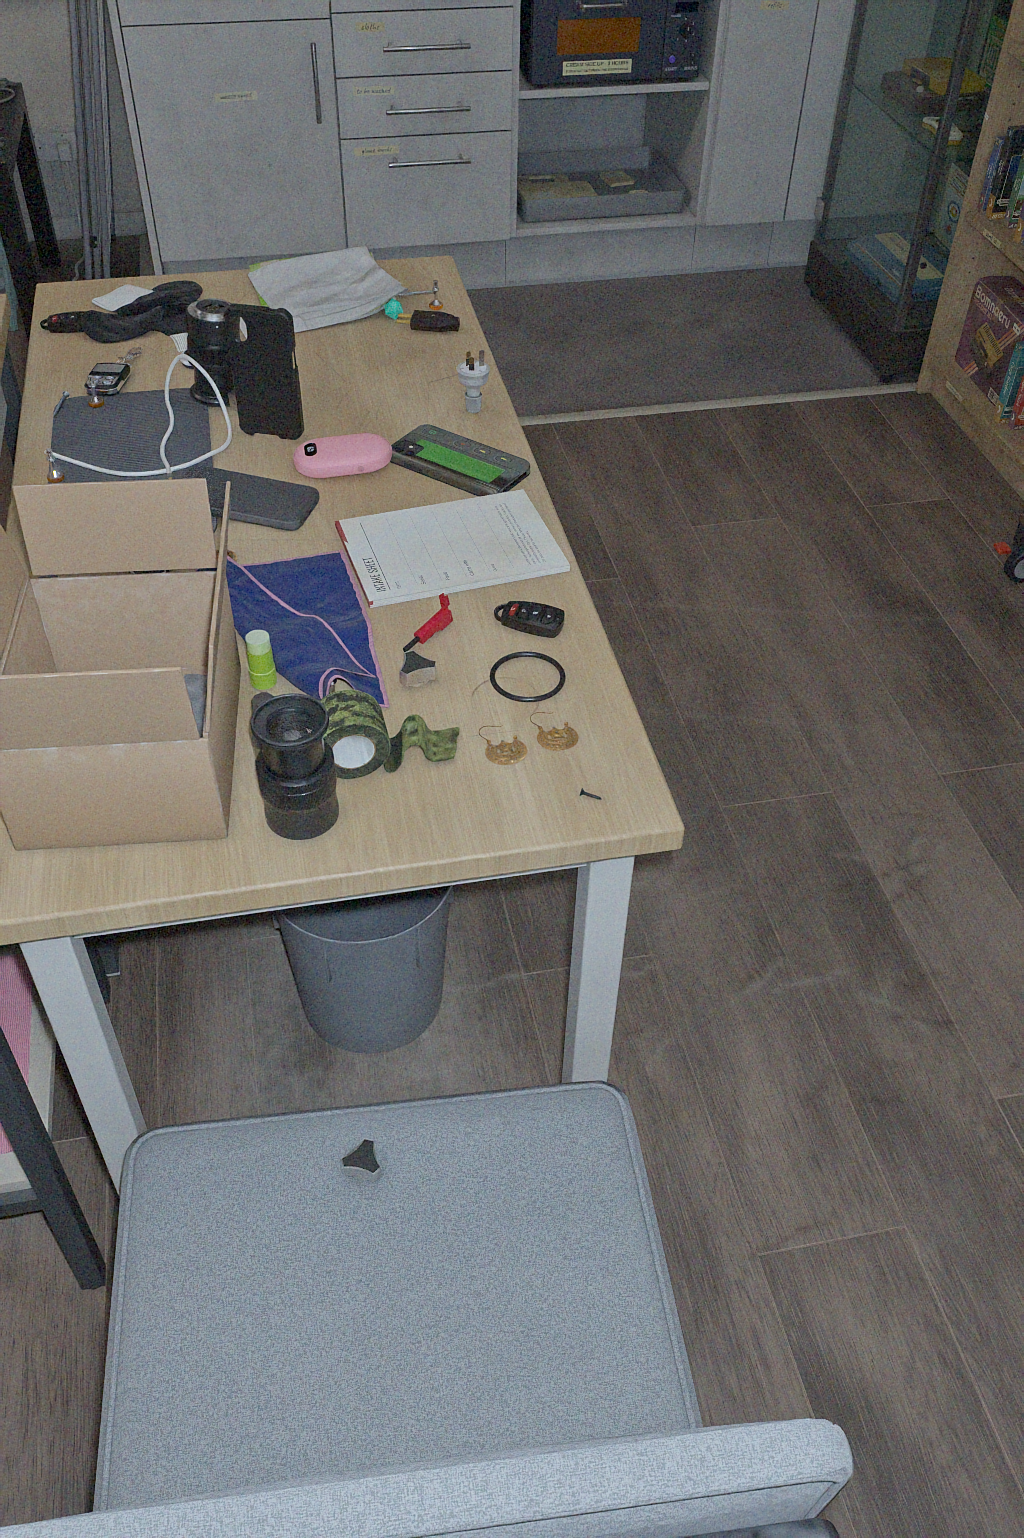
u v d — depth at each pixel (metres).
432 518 1.393
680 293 3.512
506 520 1.392
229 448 1.501
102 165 3.037
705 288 3.537
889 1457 1.435
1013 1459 1.436
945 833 2.107
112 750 0.990
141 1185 1.157
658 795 1.113
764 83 3.229
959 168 3.268
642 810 1.100
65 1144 1.688
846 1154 1.696
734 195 3.410
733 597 2.549
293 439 1.514
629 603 2.529
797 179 3.414
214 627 0.947
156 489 1.099
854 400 3.112
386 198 3.239
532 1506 0.578
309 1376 1.031
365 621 1.262
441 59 3.046
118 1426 1.015
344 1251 1.110
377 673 1.219
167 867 1.046
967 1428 1.458
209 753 1.002
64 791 1.014
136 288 1.785
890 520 2.749
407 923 1.889
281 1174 1.152
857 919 1.977
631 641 2.446
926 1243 1.612
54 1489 1.398
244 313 1.415
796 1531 0.590
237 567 1.328
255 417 1.502
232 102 3.020
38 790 1.011
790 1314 1.546
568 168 3.650
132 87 2.958
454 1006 1.851
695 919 1.972
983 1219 1.635
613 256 3.527
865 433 3.003
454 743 1.149
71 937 1.083
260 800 1.101
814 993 1.878
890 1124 1.729
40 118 3.484
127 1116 1.264
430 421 1.552
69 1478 1.406
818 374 3.201
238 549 1.359
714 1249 1.602
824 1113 1.739
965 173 3.245
